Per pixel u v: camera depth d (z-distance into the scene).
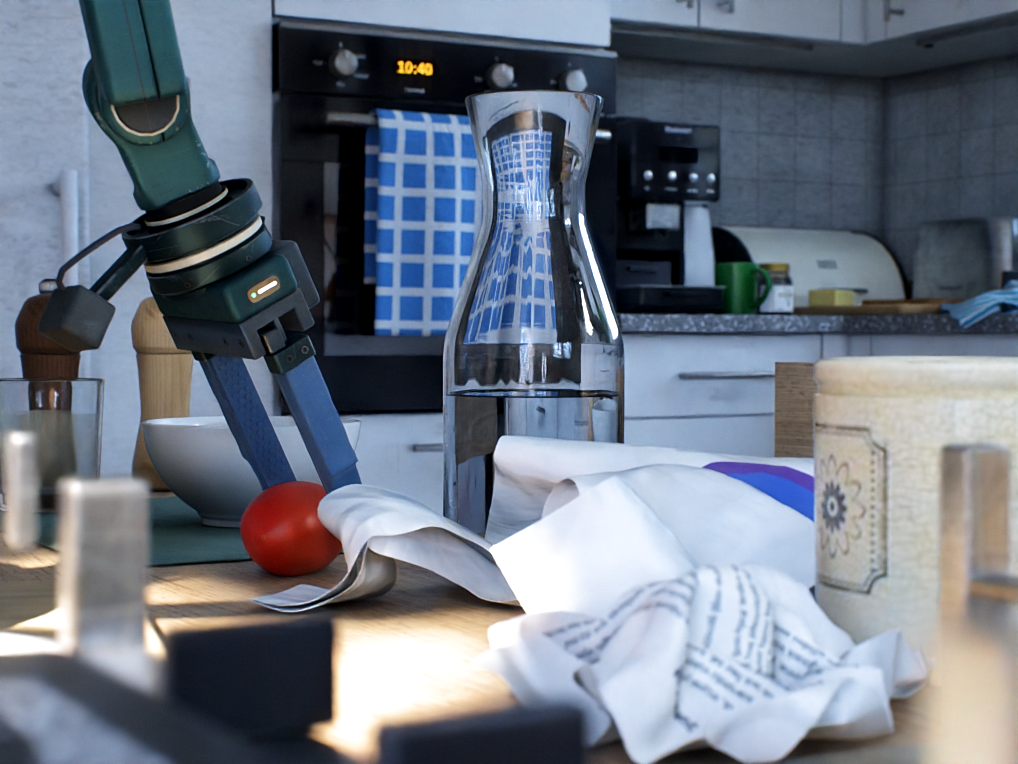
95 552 0.310
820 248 3.591
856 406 0.641
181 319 0.903
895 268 3.641
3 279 2.403
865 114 3.989
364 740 0.543
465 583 0.803
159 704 0.221
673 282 3.269
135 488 0.313
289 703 0.246
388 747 0.180
